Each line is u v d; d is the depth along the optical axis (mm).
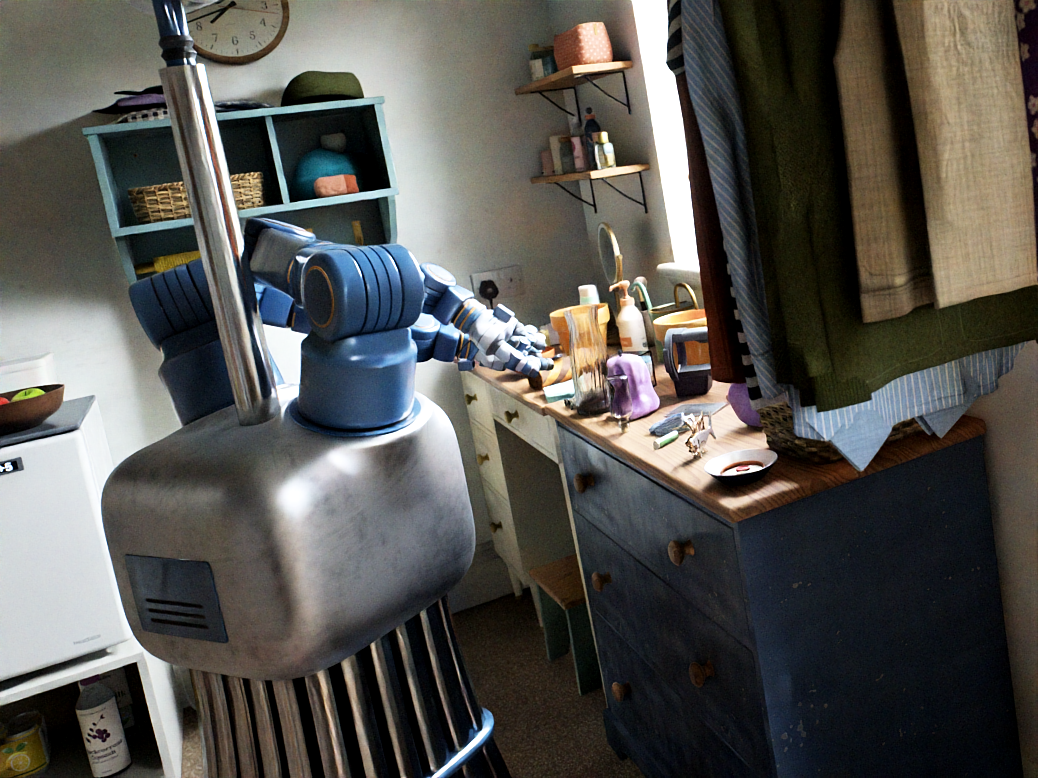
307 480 1200
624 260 2913
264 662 1190
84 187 2495
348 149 2778
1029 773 1684
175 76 1249
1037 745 1678
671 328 2085
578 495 2064
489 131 2980
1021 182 1098
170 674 2537
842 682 1488
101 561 2158
